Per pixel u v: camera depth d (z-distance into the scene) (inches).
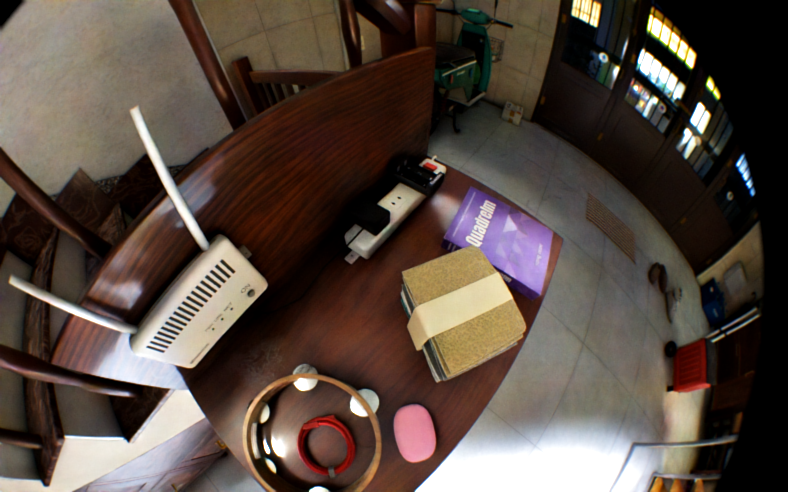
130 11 8.64
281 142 9.46
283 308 16.17
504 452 29.17
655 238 34.65
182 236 8.62
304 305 16.02
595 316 33.93
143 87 19.85
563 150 55.15
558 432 27.59
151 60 17.57
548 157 54.15
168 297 8.71
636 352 27.02
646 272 32.59
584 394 28.73
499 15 34.61
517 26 34.00
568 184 48.75
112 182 25.25
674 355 18.57
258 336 15.62
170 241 8.27
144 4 9.21
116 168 24.69
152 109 23.52
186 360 11.15
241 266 10.75
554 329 35.61
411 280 11.45
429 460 10.93
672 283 27.32
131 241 6.81
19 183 2.80
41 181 14.24
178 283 8.90
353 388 12.94
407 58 10.46
